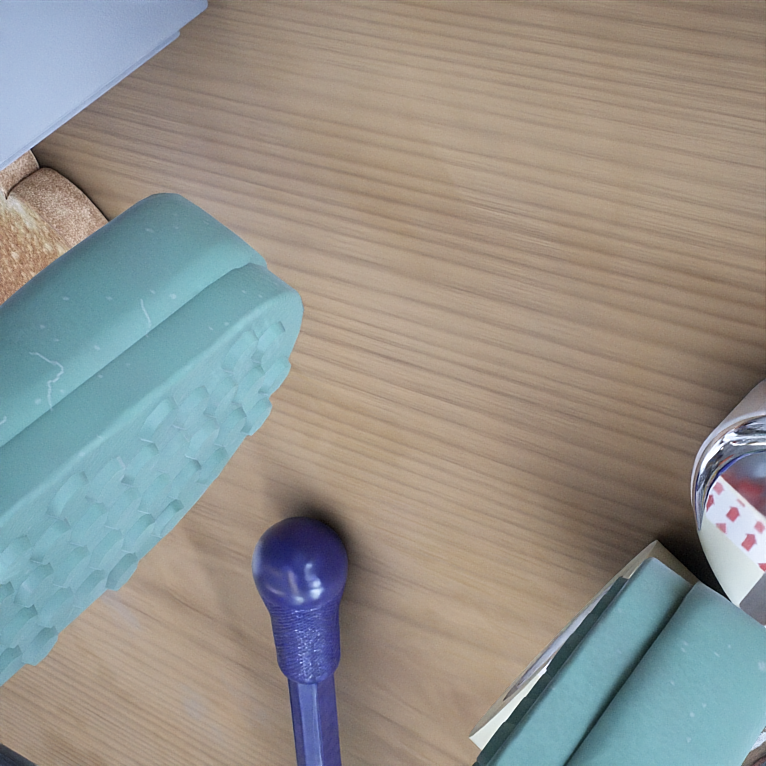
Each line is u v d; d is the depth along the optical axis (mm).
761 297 341
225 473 531
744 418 342
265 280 125
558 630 464
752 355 352
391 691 551
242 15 389
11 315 114
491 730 389
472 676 511
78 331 114
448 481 453
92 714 745
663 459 391
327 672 532
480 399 421
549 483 425
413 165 383
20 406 109
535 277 380
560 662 114
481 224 381
